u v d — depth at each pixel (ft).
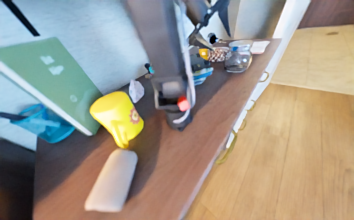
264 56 1.540
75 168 0.791
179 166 0.663
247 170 2.646
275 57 3.207
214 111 0.944
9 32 0.901
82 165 0.798
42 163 0.883
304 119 3.331
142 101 1.282
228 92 1.099
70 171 0.780
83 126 0.904
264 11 3.654
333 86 4.073
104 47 1.415
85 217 0.566
